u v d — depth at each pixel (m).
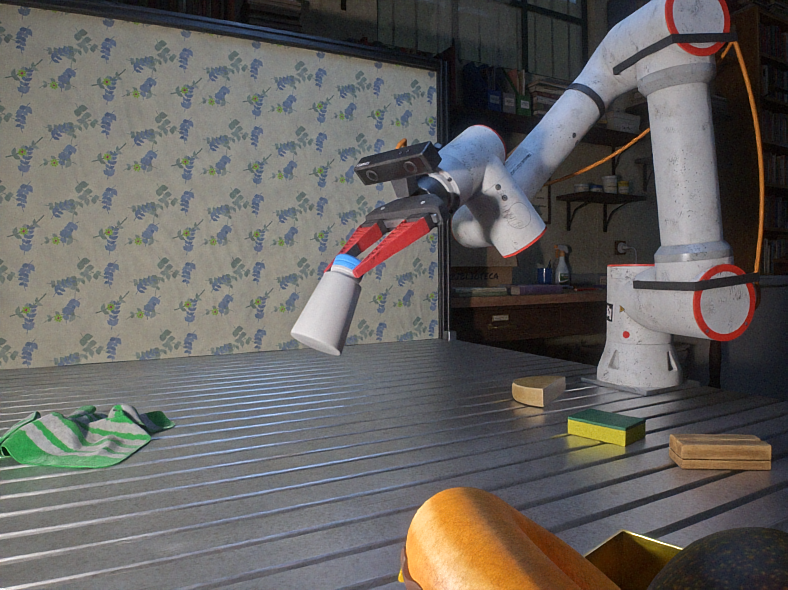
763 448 0.564
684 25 0.783
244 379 1.109
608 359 1.000
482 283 2.327
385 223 0.730
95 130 1.298
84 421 0.710
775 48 3.681
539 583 0.130
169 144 1.375
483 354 1.410
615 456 0.626
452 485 0.549
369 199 1.635
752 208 3.626
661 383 0.944
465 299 1.995
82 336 1.301
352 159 1.605
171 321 1.394
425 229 0.668
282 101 1.506
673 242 0.849
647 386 0.946
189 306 1.416
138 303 1.360
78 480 0.561
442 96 1.693
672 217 0.844
